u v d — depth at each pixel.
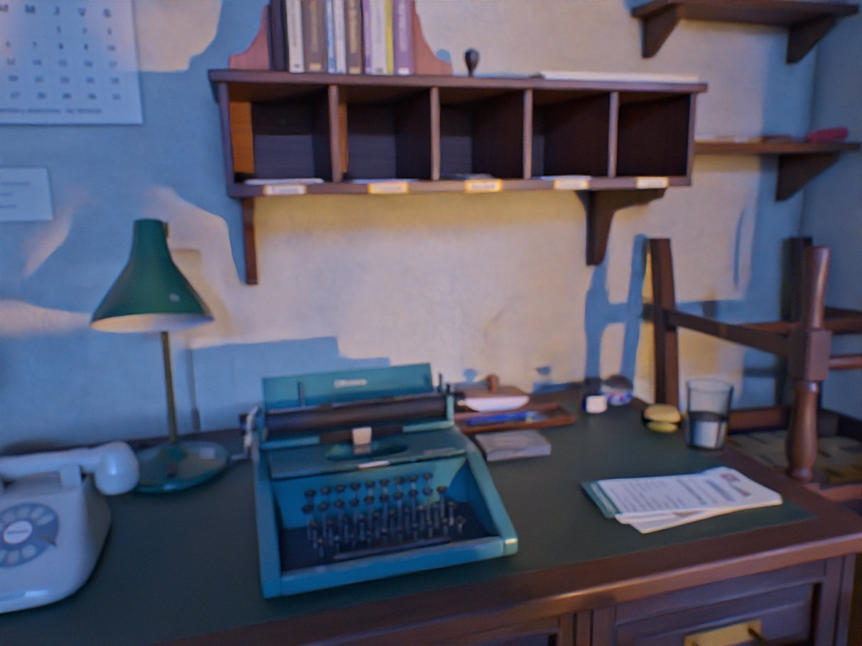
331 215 1.251
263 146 1.166
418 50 1.090
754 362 1.593
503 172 1.124
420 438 0.943
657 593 0.773
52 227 1.125
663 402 1.369
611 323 1.463
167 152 1.153
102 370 1.189
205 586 0.759
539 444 1.102
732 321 1.553
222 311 1.228
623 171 1.311
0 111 1.068
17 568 0.727
